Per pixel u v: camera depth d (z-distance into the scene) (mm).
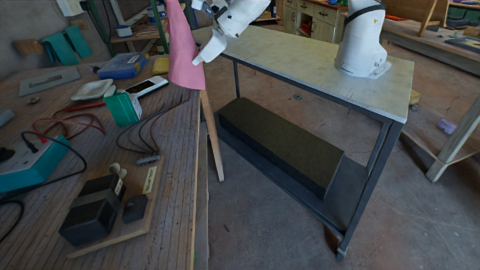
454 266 858
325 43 930
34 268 246
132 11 1876
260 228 989
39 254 259
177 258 254
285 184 984
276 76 698
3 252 261
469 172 1253
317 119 1705
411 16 1273
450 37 1118
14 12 755
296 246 924
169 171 364
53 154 371
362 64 623
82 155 397
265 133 1167
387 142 512
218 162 1118
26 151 358
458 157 1138
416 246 921
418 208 1067
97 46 1245
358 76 638
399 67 698
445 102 1910
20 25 771
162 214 300
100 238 265
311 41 957
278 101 1941
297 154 1033
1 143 426
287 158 1011
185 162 381
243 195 1135
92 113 514
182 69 556
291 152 1044
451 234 962
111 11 1484
